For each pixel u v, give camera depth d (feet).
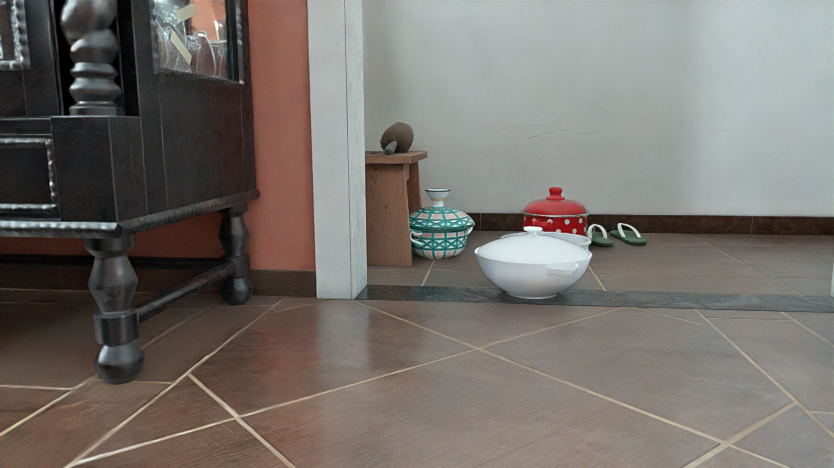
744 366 3.241
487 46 7.327
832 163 7.057
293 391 2.963
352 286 4.544
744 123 7.107
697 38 7.026
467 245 6.696
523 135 7.438
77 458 2.374
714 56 7.034
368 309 4.317
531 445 2.442
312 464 2.314
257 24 4.355
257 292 4.651
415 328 3.899
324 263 4.543
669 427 2.582
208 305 4.444
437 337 3.728
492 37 7.304
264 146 4.489
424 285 4.979
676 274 5.302
